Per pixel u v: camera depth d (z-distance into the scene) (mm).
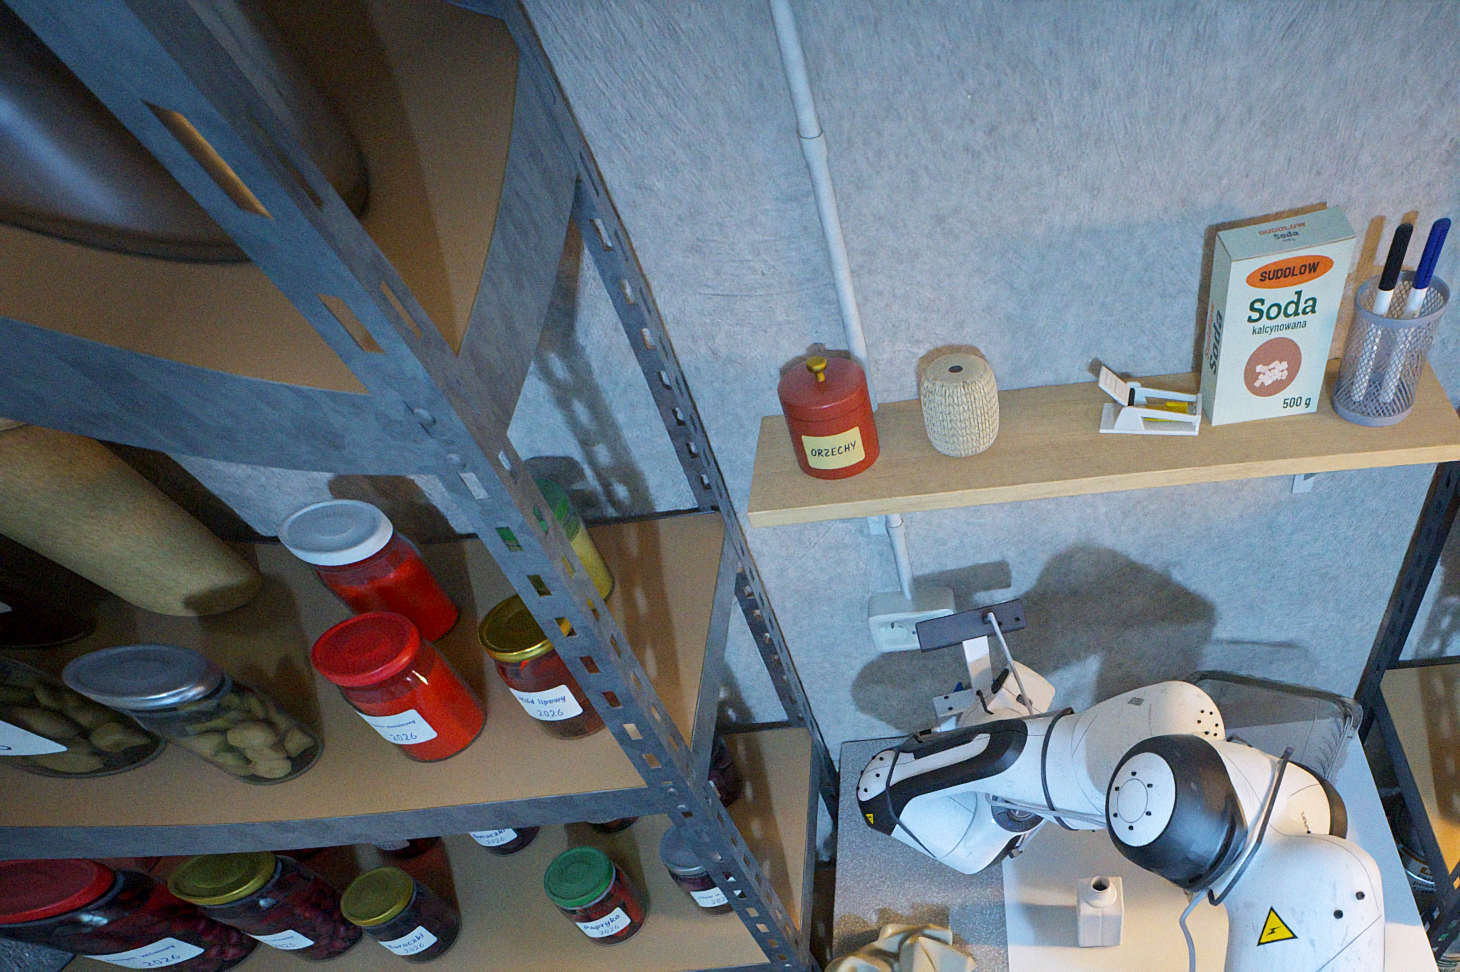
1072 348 911
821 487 874
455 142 637
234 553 970
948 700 1086
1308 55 752
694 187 780
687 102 745
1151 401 913
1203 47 739
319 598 973
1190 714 716
